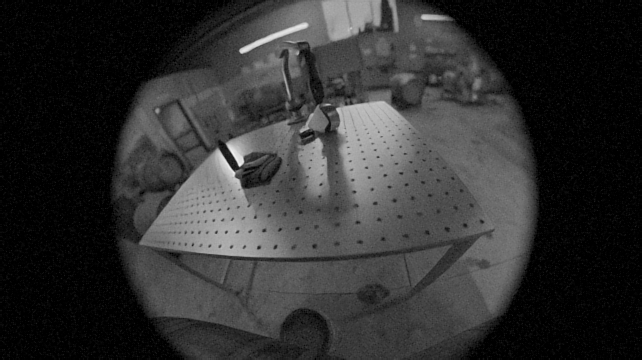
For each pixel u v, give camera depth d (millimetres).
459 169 1553
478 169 1467
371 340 756
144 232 1312
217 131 2768
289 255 343
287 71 812
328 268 1187
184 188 812
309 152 666
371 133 670
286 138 863
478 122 2251
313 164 588
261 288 1164
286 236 383
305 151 682
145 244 508
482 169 1448
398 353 658
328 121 682
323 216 402
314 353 352
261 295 1119
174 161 2171
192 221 533
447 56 4012
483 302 669
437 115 2736
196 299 1148
